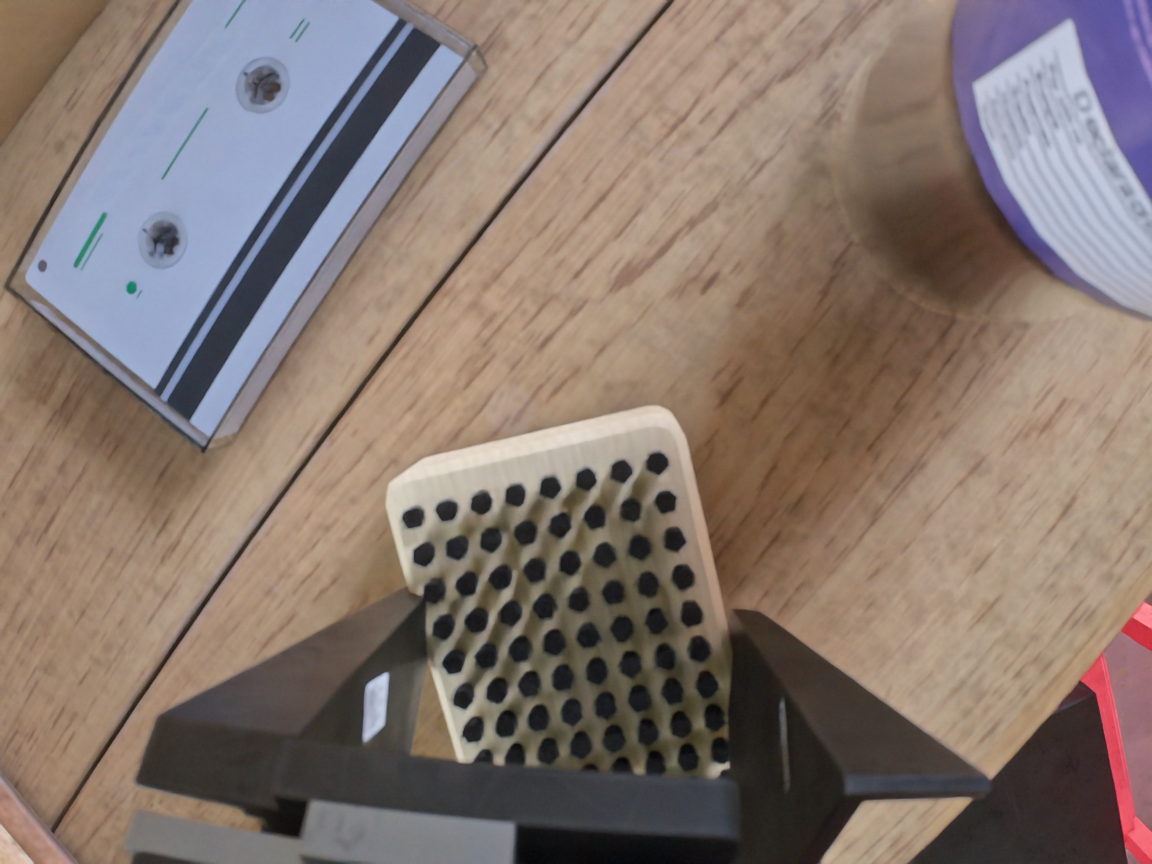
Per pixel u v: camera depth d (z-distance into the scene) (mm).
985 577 206
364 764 96
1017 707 209
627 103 199
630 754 191
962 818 706
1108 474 201
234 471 214
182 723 103
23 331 214
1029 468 202
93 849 230
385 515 213
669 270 203
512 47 199
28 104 206
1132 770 949
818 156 198
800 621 210
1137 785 951
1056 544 204
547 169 202
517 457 185
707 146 199
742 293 202
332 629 155
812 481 206
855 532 207
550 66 199
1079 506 203
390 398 210
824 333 202
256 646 219
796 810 121
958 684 209
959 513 205
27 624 223
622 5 197
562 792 95
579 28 198
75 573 220
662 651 182
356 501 213
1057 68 82
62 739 226
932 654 209
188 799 225
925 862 712
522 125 201
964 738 211
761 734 151
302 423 212
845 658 210
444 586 187
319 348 210
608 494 185
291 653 137
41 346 214
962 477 204
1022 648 207
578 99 200
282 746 97
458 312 207
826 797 107
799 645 165
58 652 223
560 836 94
